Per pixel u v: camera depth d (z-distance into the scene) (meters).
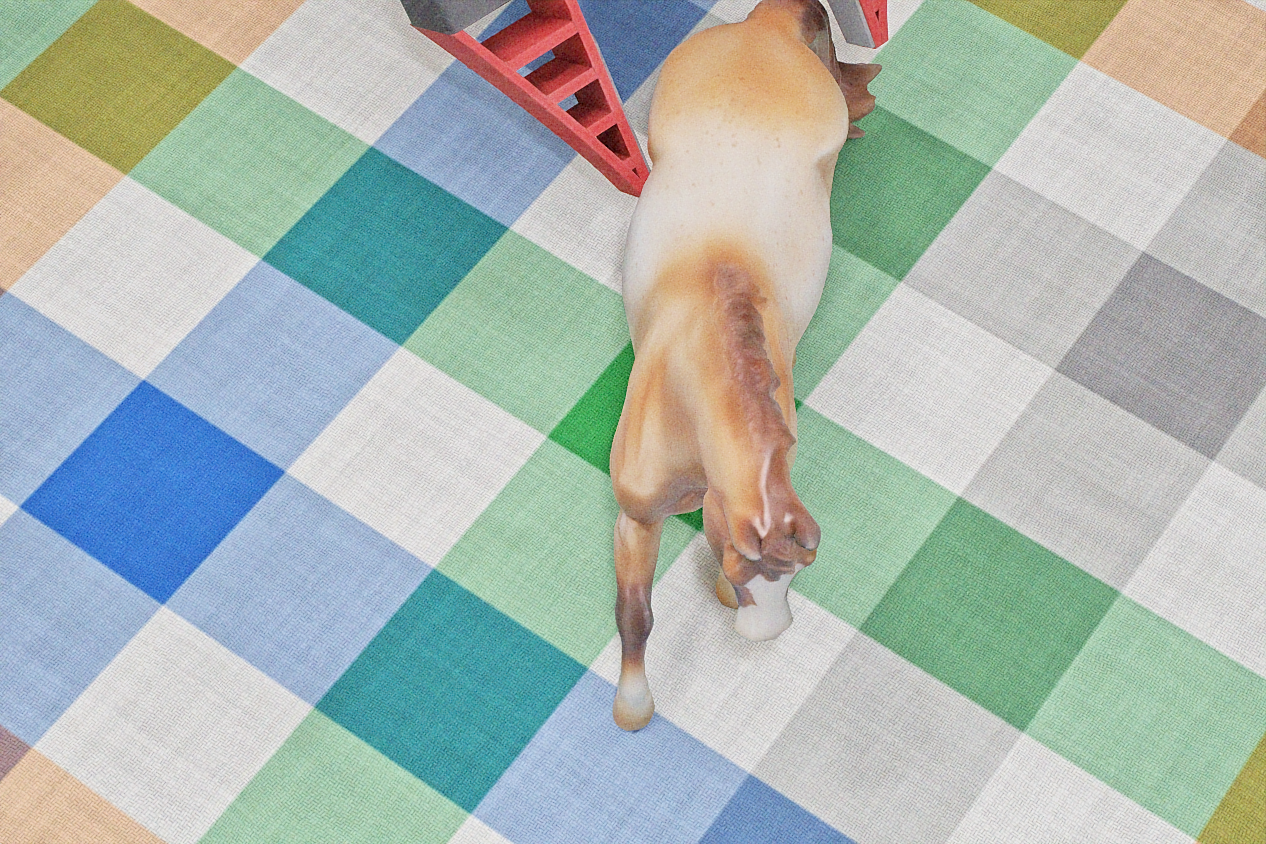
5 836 0.676
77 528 0.724
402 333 0.760
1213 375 0.758
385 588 0.716
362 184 0.788
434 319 0.763
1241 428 0.749
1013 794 0.688
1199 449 0.745
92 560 0.719
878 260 0.777
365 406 0.747
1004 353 0.761
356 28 0.820
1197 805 0.687
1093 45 0.822
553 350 0.758
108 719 0.694
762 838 0.680
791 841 0.680
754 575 0.569
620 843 0.679
